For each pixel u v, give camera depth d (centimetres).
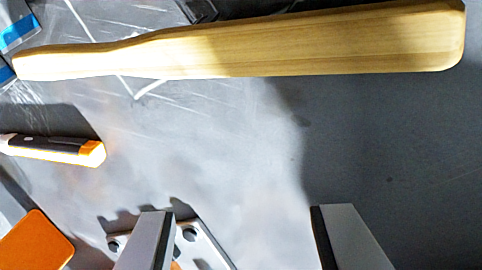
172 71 27.7
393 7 19.5
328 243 9.0
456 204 25.5
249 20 24.0
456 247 26.7
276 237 34.6
